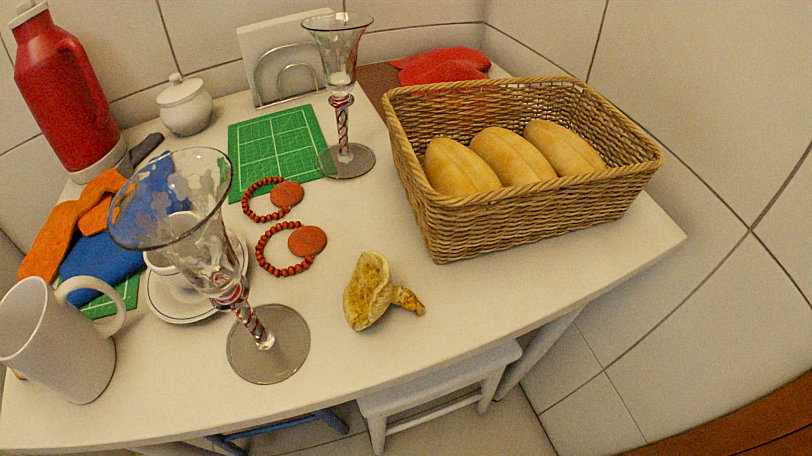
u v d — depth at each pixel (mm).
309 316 287
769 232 239
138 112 522
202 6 450
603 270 309
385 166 415
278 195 377
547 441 807
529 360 649
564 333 671
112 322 252
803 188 192
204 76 534
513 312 285
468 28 646
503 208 275
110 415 212
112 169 403
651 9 303
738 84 236
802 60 159
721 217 298
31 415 193
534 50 536
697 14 251
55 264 302
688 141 320
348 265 322
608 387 552
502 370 617
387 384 257
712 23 239
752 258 264
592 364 593
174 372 246
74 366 195
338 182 398
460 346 267
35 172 483
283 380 248
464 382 536
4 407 189
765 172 232
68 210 331
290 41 473
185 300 288
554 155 355
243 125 487
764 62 200
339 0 530
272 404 235
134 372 242
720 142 278
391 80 564
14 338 181
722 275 307
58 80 313
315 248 329
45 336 170
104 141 414
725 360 306
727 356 303
